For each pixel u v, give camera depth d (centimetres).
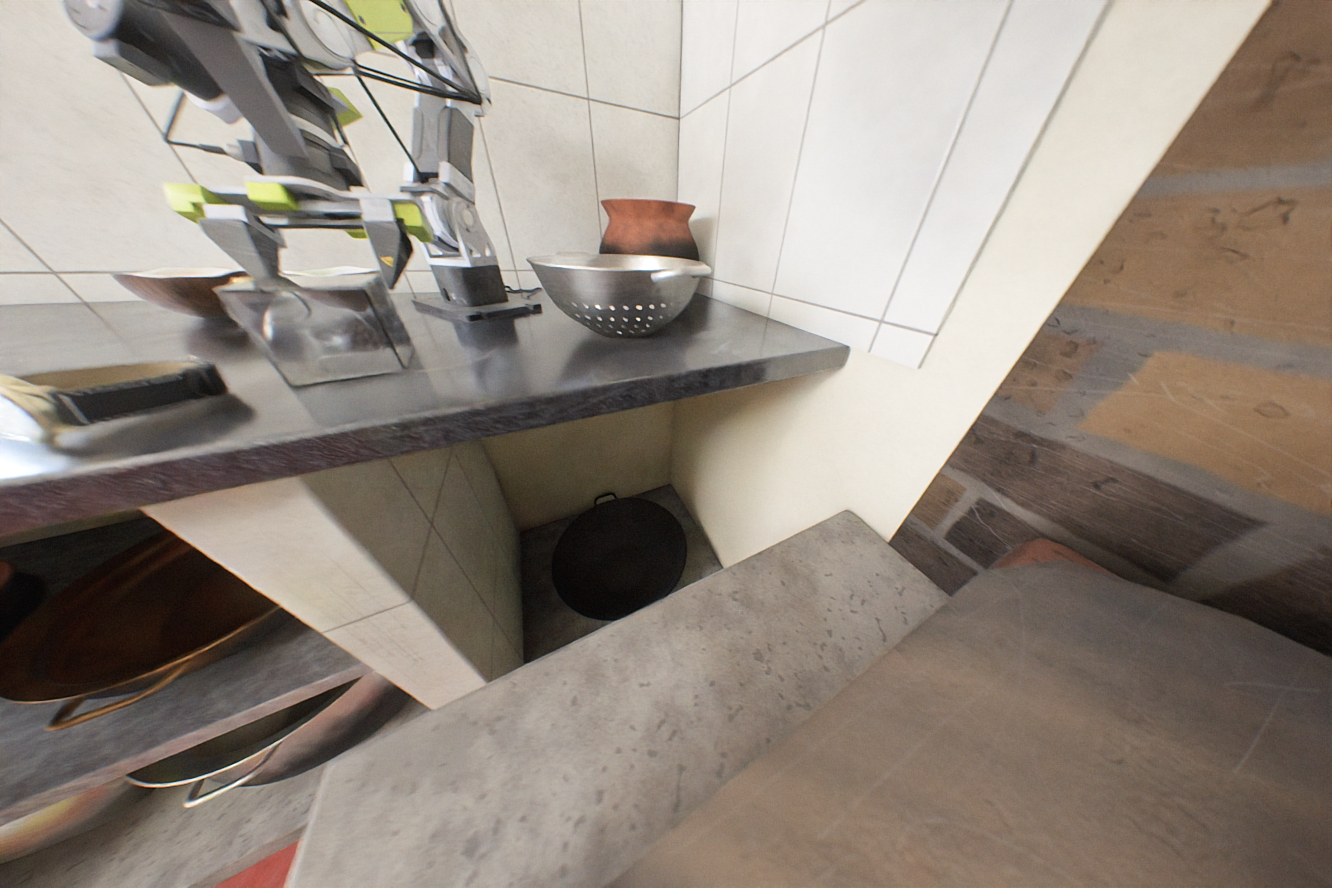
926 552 36.7
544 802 21.4
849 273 38.0
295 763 49.3
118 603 43.1
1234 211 17.1
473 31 47.0
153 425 19.2
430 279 59.6
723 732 24.8
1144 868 8.4
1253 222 16.7
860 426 42.2
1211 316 18.3
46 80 35.5
